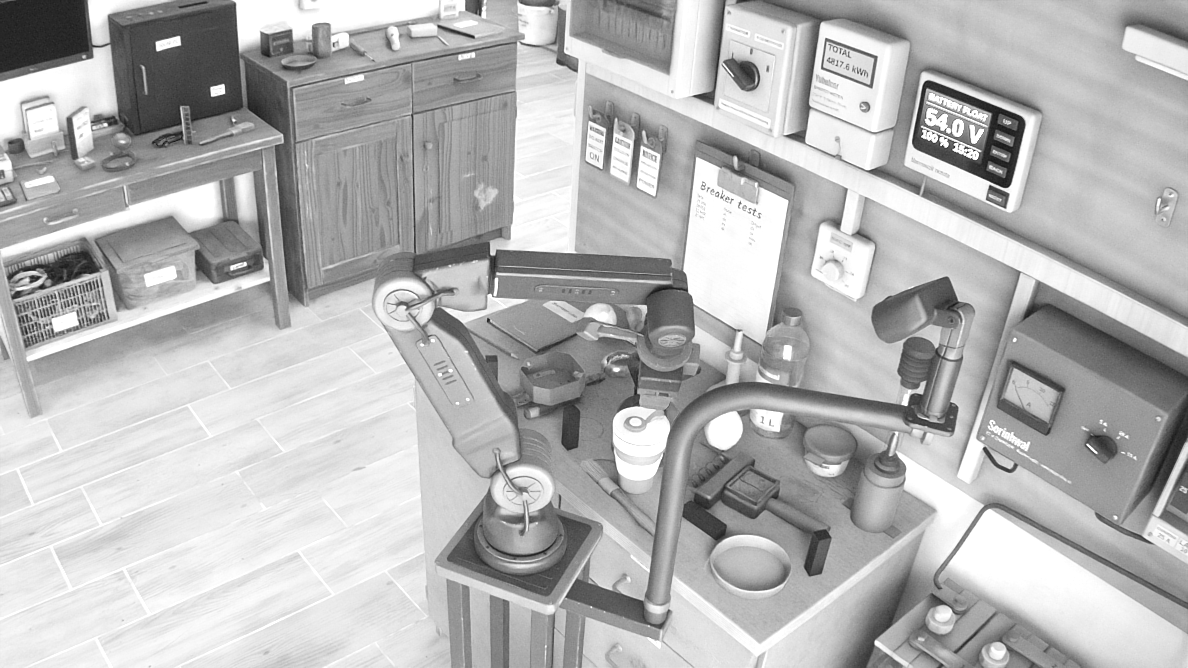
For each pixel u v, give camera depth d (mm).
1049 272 1336
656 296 1238
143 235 3293
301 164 3386
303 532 2701
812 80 1511
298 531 2702
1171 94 1143
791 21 1504
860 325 1666
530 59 6327
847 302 1673
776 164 1699
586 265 1228
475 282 1215
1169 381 1219
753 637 1409
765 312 1783
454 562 1431
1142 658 1411
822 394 1161
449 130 3743
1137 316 1248
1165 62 1095
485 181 3971
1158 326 1227
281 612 2447
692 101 1766
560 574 1427
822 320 1728
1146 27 1129
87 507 2683
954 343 1078
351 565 2613
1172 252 1207
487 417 1318
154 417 3063
